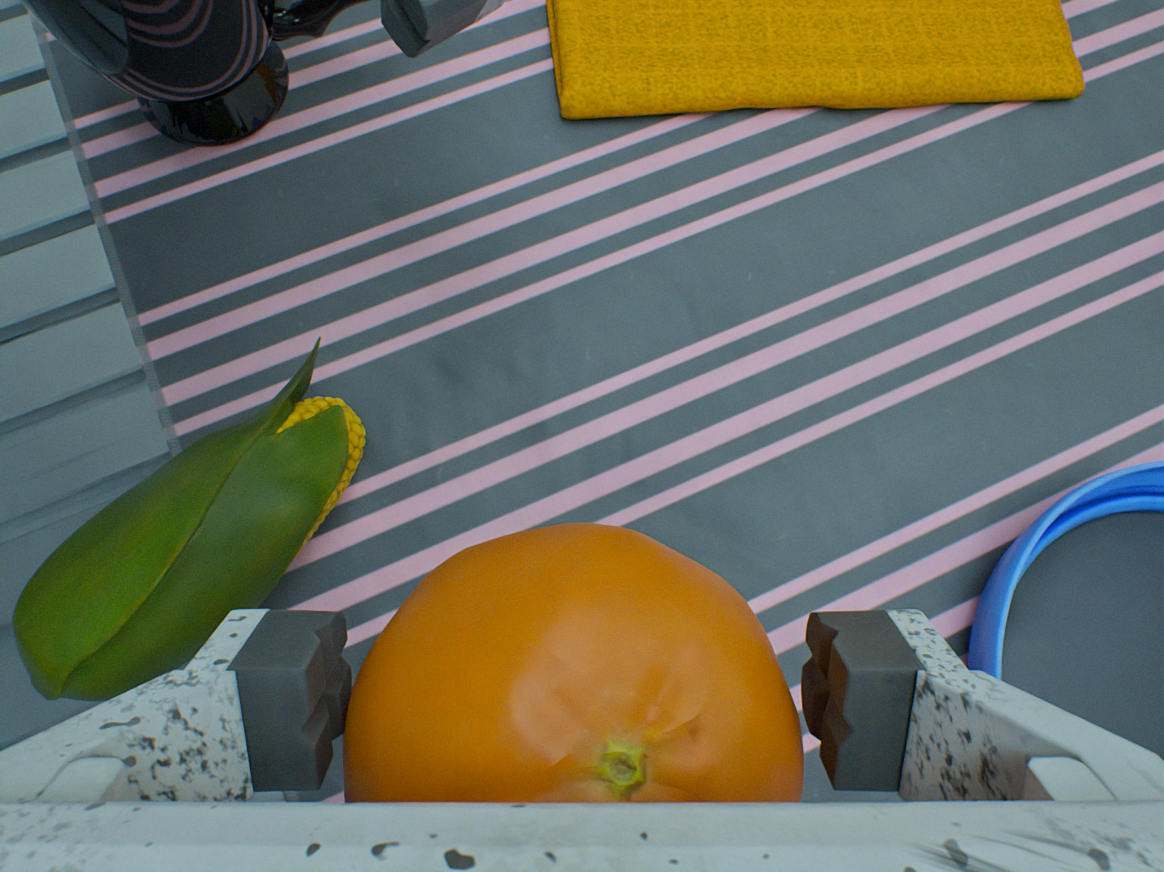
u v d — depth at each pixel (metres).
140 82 0.320
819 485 0.344
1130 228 0.384
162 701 0.090
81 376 0.346
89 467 0.335
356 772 0.101
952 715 0.094
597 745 0.094
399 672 0.101
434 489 0.337
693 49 0.387
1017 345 0.365
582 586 0.101
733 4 0.393
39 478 0.333
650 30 0.389
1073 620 0.327
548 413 0.348
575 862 0.059
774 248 0.374
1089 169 0.393
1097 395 0.360
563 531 0.114
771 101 0.384
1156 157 0.396
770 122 0.393
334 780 0.305
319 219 0.370
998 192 0.387
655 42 0.387
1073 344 0.366
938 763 0.096
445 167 0.380
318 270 0.363
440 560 0.329
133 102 0.384
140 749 0.087
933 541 0.339
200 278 0.360
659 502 0.339
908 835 0.061
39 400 0.342
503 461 0.342
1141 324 0.370
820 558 0.335
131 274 0.359
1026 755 0.086
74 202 0.369
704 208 0.379
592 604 0.100
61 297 0.356
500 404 0.348
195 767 0.094
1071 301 0.372
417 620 0.106
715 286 0.368
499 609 0.100
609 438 0.346
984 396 0.358
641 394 0.352
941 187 0.387
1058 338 0.367
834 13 0.395
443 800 0.091
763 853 0.059
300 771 0.102
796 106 0.389
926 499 0.344
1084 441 0.354
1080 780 0.077
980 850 0.059
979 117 0.399
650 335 0.360
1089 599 0.330
